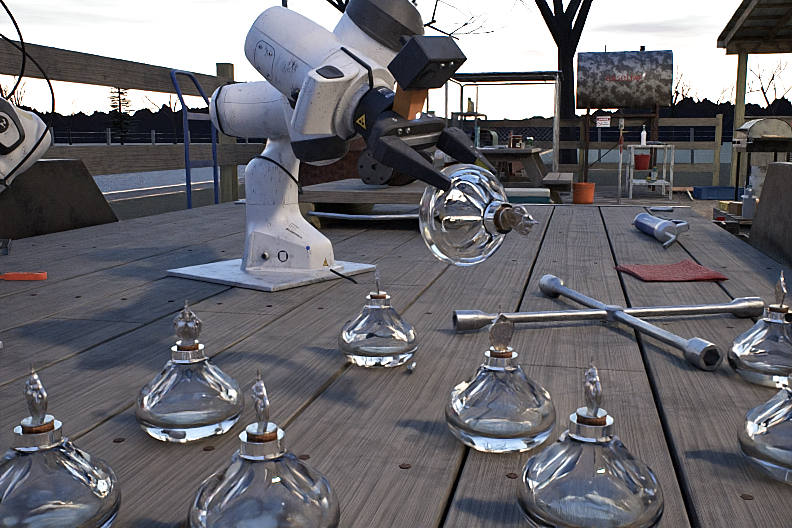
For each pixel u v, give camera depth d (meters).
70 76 3.401
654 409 0.834
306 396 0.879
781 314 0.908
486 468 0.685
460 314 1.148
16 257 1.931
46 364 1.010
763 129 8.640
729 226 3.223
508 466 0.689
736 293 1.463
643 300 1.398
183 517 0.598
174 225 2.652
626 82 12.826
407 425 0.789
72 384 0.925
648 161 13.179
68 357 1.050
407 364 1.004
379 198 2.410
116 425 0.791
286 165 1.624
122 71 3.785
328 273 1.609
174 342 1.117
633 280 1.597
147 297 1.437
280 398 0.873
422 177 0.757
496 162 11.113
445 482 0.658
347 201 2.434
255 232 1.622
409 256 1.935
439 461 0.701
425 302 1.387
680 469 0.693
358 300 1.406
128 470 0.683
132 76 3.871
